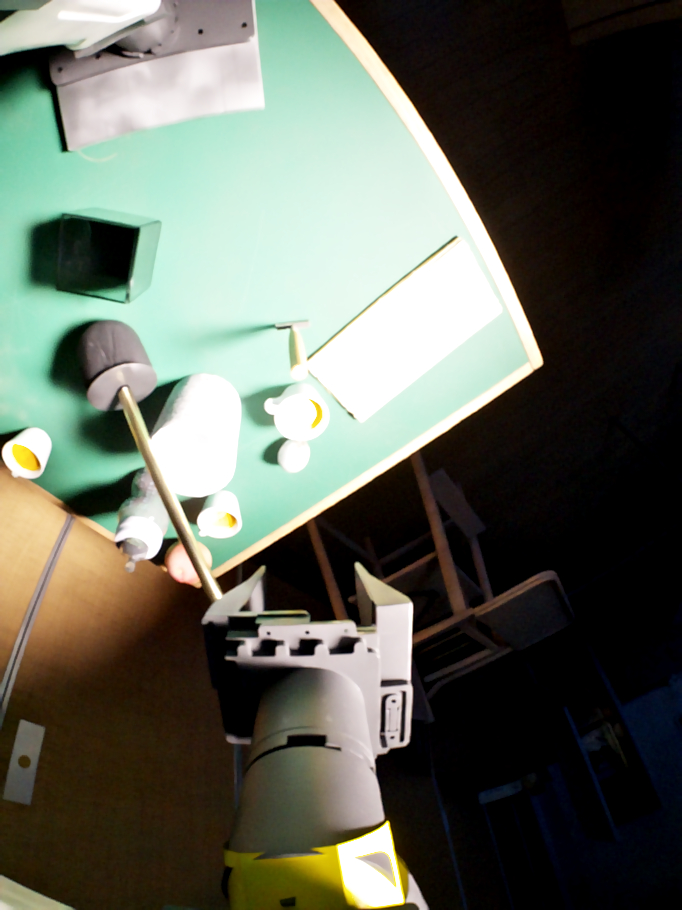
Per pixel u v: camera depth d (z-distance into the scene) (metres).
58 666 0.648
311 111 0.294
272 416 0.513
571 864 1.977
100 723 0.644
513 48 0.656
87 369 0.348
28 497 0.808
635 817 2.132
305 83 0.275
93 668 0.714
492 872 1.290
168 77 0.242
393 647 0.204
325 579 1.175
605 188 0.916
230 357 0.452
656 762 2.320
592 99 0.735
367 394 0.500
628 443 1.677
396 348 0.467
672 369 1.413
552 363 1.326
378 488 1.608
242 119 0.291
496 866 1.350
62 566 0.797
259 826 0.089
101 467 0.523
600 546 2.290
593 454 1.683
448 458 1.557
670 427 1.657
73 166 0.284
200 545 0.622
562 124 0.793
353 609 1.917
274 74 0.266
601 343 1.291
